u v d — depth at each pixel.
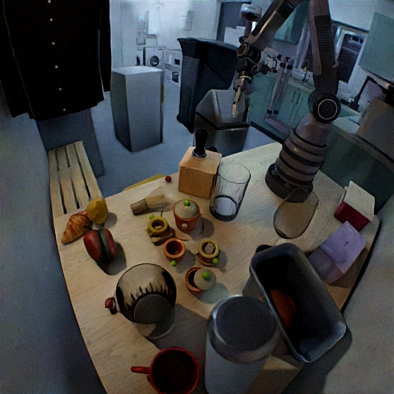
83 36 0.548
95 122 2.642
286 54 2.520
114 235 0.506
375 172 0.919
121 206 0.581
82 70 0.639
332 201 0.737
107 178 1.779
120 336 0.339
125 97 1.670
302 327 0.354
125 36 3.373
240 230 0.573
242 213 0.623
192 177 0.600
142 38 4.891
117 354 0.313
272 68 2.708
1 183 0.413
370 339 0.231
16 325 0.258
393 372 0.127
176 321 0.378
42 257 0.573
